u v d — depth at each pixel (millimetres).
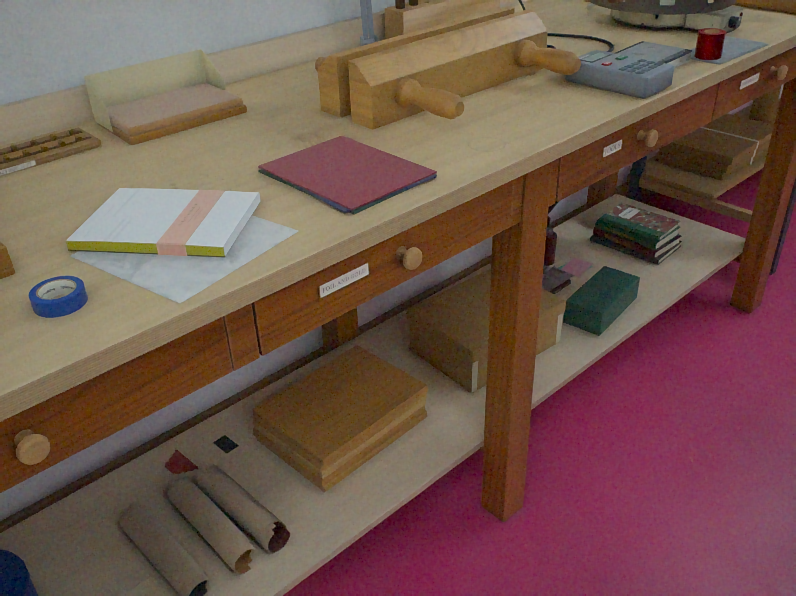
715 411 1976
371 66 1258
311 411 1586
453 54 1354
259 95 1450
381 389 1638
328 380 1669
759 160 2793
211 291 874
